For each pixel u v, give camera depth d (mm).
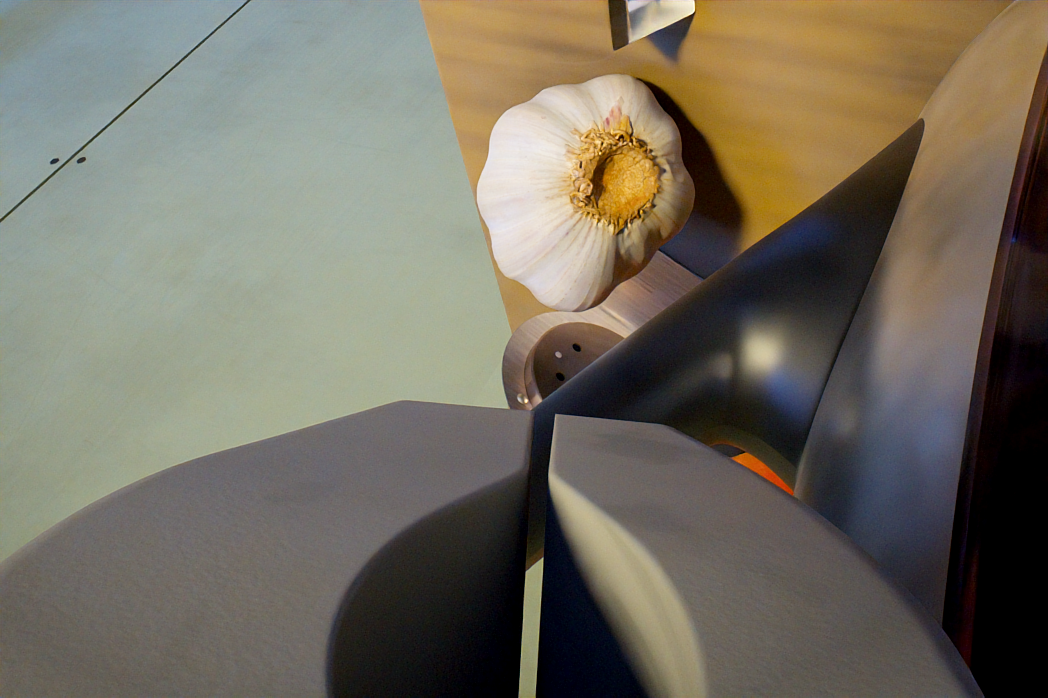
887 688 73
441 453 111
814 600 83
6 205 988
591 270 317
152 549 85
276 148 971
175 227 915
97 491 722
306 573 83
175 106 1055
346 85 1024
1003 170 199
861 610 82
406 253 835
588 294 320
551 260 319
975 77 234
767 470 347
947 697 72
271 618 77
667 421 221
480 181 336
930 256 199
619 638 93
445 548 96
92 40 1188
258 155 968
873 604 83
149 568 82
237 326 812
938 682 74
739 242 363
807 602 83
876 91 311
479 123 392
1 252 937
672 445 120
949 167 215
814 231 234
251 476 100
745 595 83
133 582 80
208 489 96
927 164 226
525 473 108
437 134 939
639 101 330
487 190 330
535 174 321
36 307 874
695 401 223
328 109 1000
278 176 939
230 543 86
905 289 200
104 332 836
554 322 397
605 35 346
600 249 317
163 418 758
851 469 181
